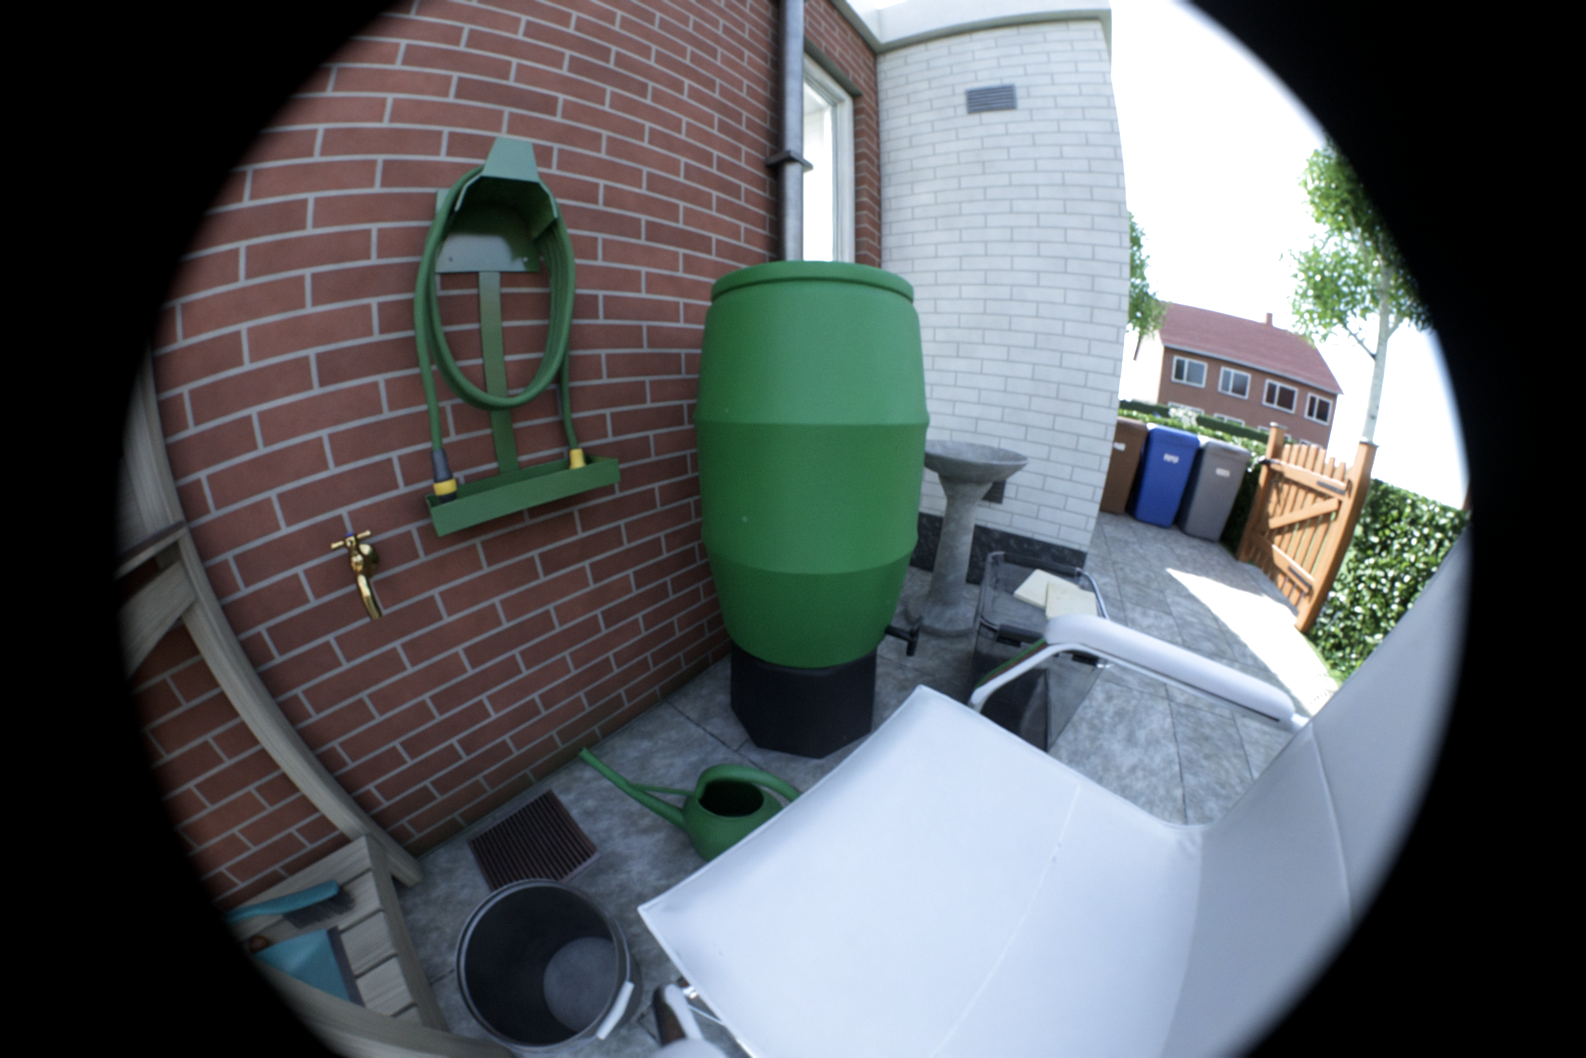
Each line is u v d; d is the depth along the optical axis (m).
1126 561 2.018
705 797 0.732
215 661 0.192
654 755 0.932
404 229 0.328
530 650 0.744
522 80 0.323
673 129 0.606
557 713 0.825
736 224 0.862
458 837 0.604
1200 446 2.241
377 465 0.427
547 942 0.429
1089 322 1.115
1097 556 2.094
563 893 0.427
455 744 0.611
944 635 1.407
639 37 0.412
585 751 0.646
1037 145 0.903
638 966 0.453
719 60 0.577
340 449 0.369
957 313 1.416
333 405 0.341
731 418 0.615
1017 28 0.627
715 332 0.614
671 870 0.648
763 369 0.572
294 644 0.336
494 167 0.325
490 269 0.472
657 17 0.401
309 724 0.353
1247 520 1.926
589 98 0.435
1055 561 1.515
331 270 0.263
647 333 0.784
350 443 0.381
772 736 0.947
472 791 0.646
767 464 0.621
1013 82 0.796
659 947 0.494
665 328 0.817
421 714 0.547
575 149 0.479
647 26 0.404
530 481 0.552
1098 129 0.730
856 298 0.531
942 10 0.691
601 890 0.583
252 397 0.225
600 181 0.552
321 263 0.245
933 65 0.913
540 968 0.393
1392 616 0.518
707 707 1.107
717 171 0.748
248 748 0.244
